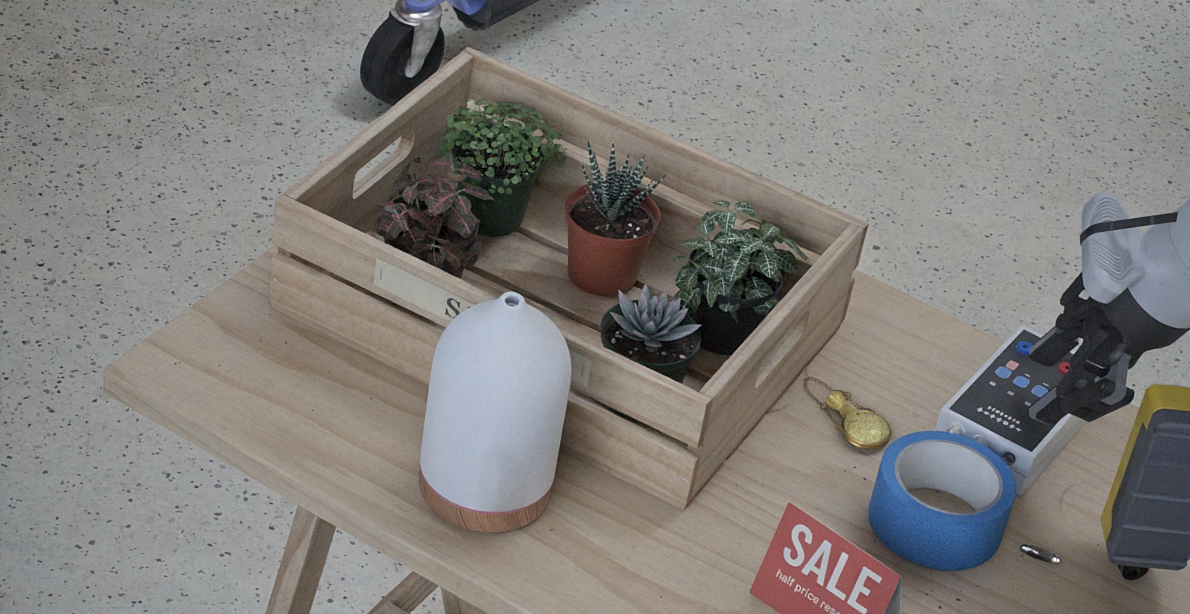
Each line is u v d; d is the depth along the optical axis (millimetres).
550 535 1885
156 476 2739
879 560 1912
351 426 1947
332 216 2048
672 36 3554
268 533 2696
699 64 3508
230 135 3234
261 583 2639
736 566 1887
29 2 3403
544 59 3466
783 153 3370
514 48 3476
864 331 2124
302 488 1894
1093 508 1991
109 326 2918
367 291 2061
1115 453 2046
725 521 1922
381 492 1896
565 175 2179
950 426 1995
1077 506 1990
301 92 3328
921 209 3314
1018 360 2055
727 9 3628
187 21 3419
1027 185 3390
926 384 2081
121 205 3093
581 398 1926
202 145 3209
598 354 1883
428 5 3262
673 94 3442
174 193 3126
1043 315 3174
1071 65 3638
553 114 2152
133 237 3049
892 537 1914
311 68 3373
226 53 3373
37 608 2570
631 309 1959
